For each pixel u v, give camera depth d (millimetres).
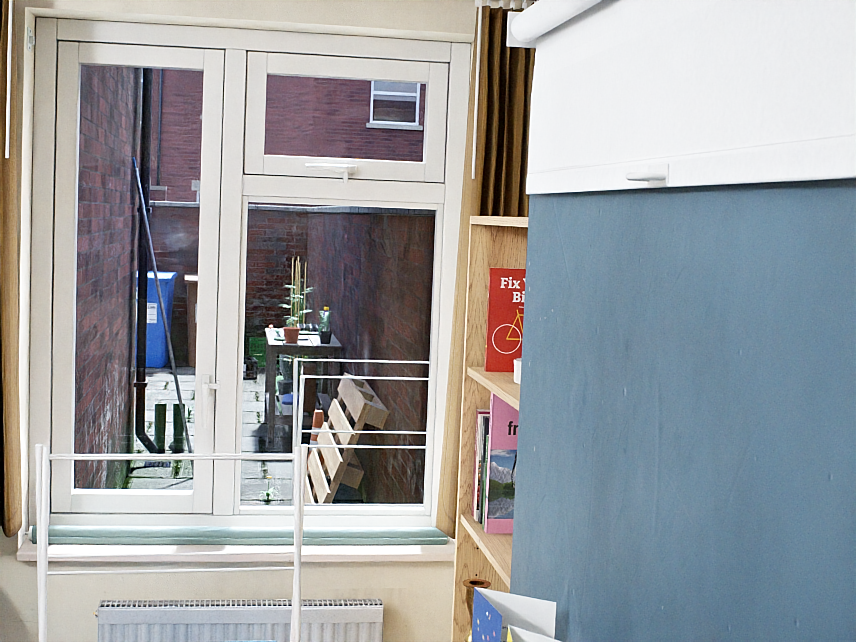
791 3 950
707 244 1157
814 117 909
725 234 1115
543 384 1758
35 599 3232
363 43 3388
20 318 3167
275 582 3334
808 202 952
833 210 911
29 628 3237
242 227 3396
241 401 3443
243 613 3226
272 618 3240
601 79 1453
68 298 3338
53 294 3331
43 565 2607
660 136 1240
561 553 1637
